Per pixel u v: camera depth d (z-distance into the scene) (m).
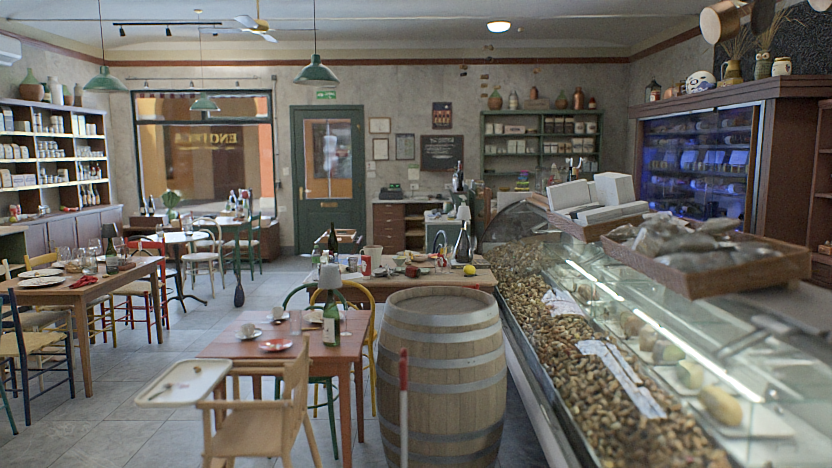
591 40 8.467
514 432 3.318
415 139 8.698
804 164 4.111
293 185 8.796
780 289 1.959
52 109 6.999
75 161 7.323
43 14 6.604
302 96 8.612
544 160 8.719
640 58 8.082
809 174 4.121
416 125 8.667
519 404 3.682
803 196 4.145
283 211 8.866
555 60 8.489
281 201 8.851
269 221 8.468
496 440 2.750
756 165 4.281
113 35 7.898
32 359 4.522
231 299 6.336
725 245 2.046
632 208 3.117
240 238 8.251
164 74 8.577
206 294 6.566
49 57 7.231
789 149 4.095
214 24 7.248
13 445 3.212
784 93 3.917
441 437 2.588
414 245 8.927
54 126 6.965
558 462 2.266
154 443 3.221
